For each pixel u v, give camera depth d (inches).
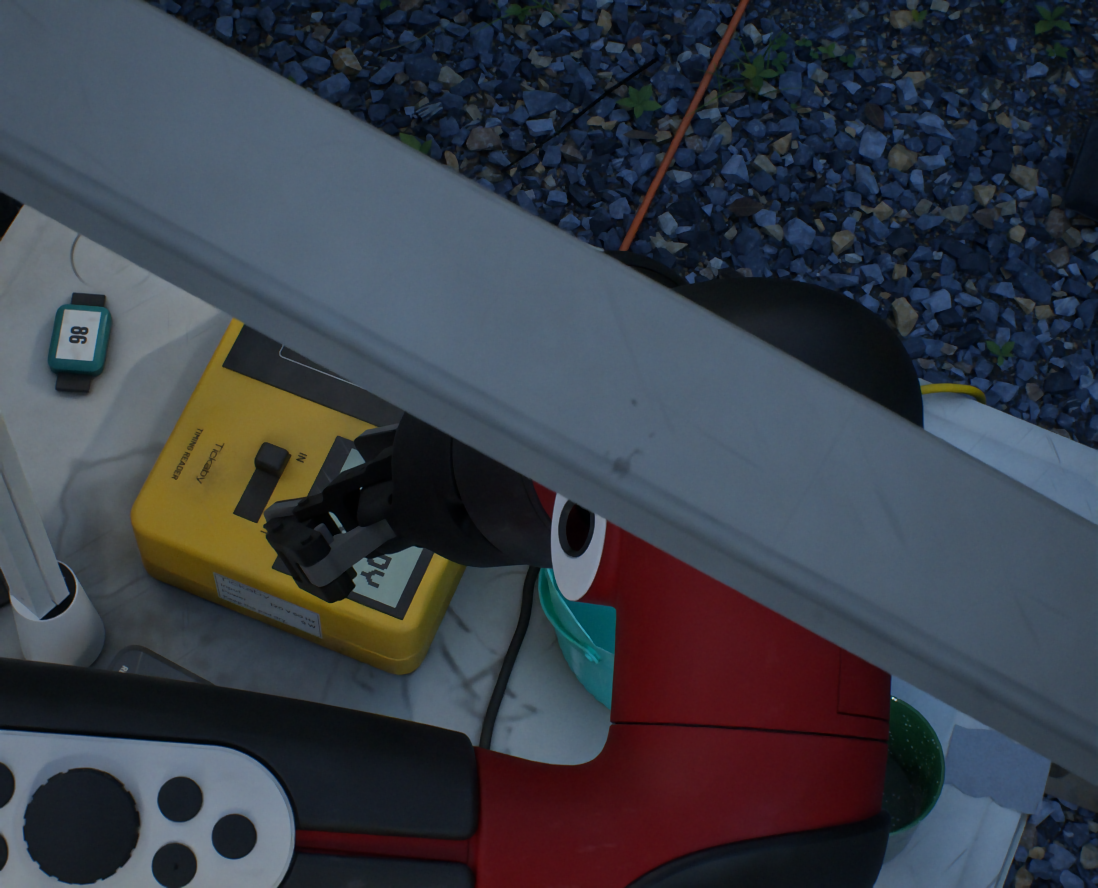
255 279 8.62
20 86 8.62
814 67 101.18
